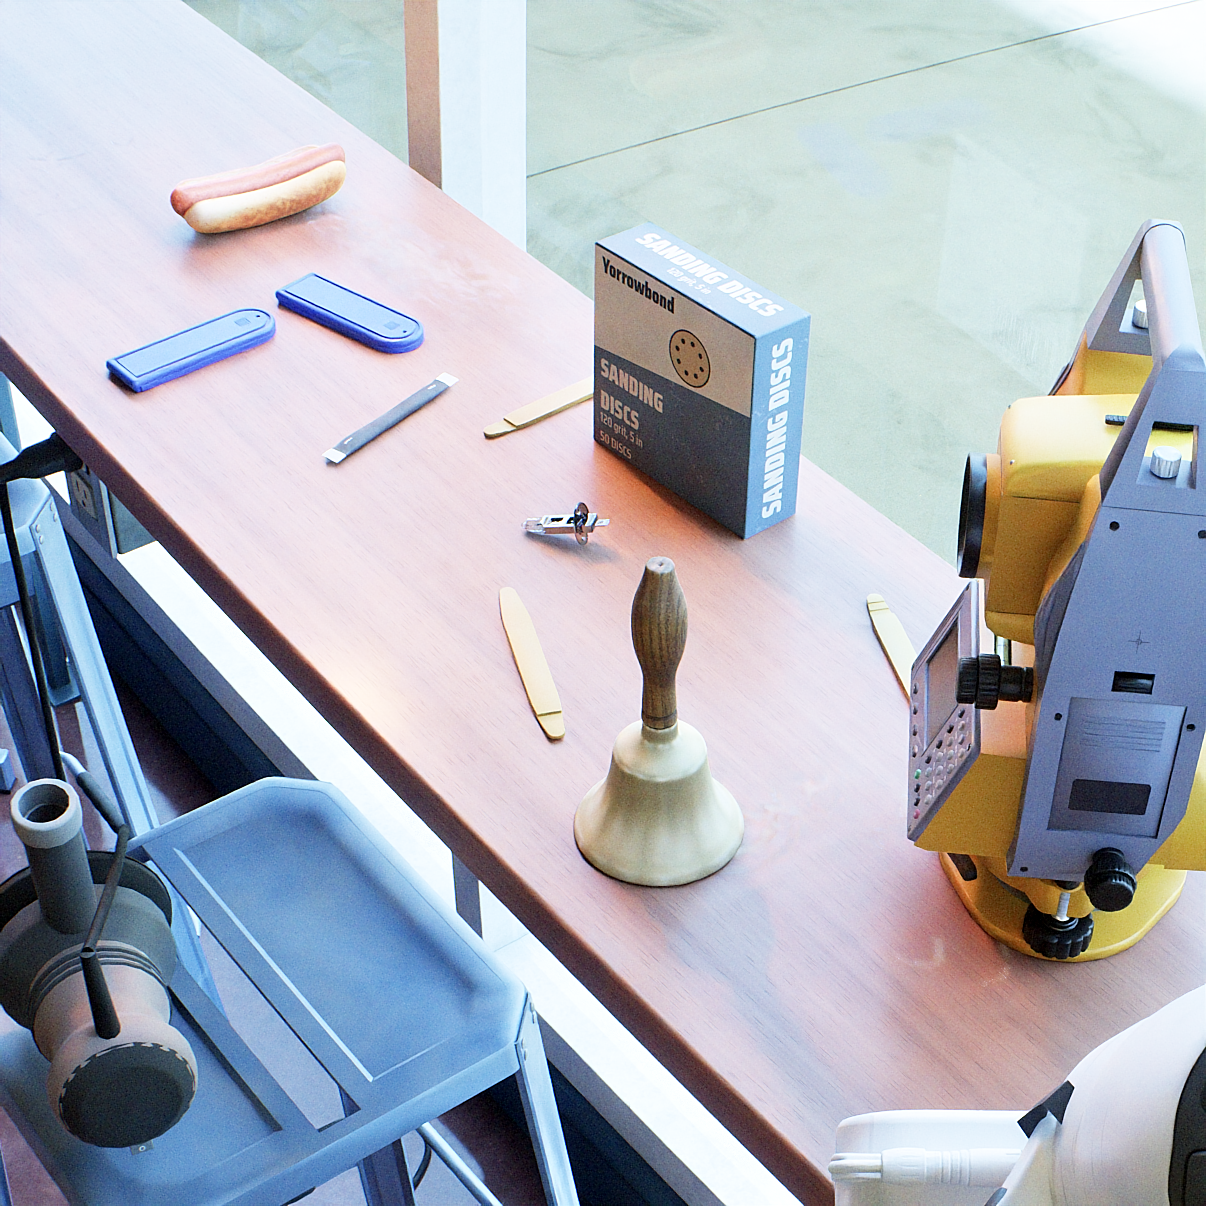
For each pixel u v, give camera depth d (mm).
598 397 1236
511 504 1203
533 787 1039
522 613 1128
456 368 1296
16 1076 1227
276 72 1564
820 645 1152
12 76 1512
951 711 963
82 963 1096
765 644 1146
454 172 1521
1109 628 855
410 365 1292
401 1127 1273
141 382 1228
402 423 1246
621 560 1180
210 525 1149
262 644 1116
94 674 1745
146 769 2474
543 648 1116
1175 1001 527
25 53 1543
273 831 1413
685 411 1188
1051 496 869
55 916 1164
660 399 1198
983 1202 645
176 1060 1158
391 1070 1282
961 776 926
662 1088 2008
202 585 1150
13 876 1189
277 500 1174
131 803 1829
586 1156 2083
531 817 1024
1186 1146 461
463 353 1310
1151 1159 469
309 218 1407
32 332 1263
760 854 1031
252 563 1131
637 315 1175
